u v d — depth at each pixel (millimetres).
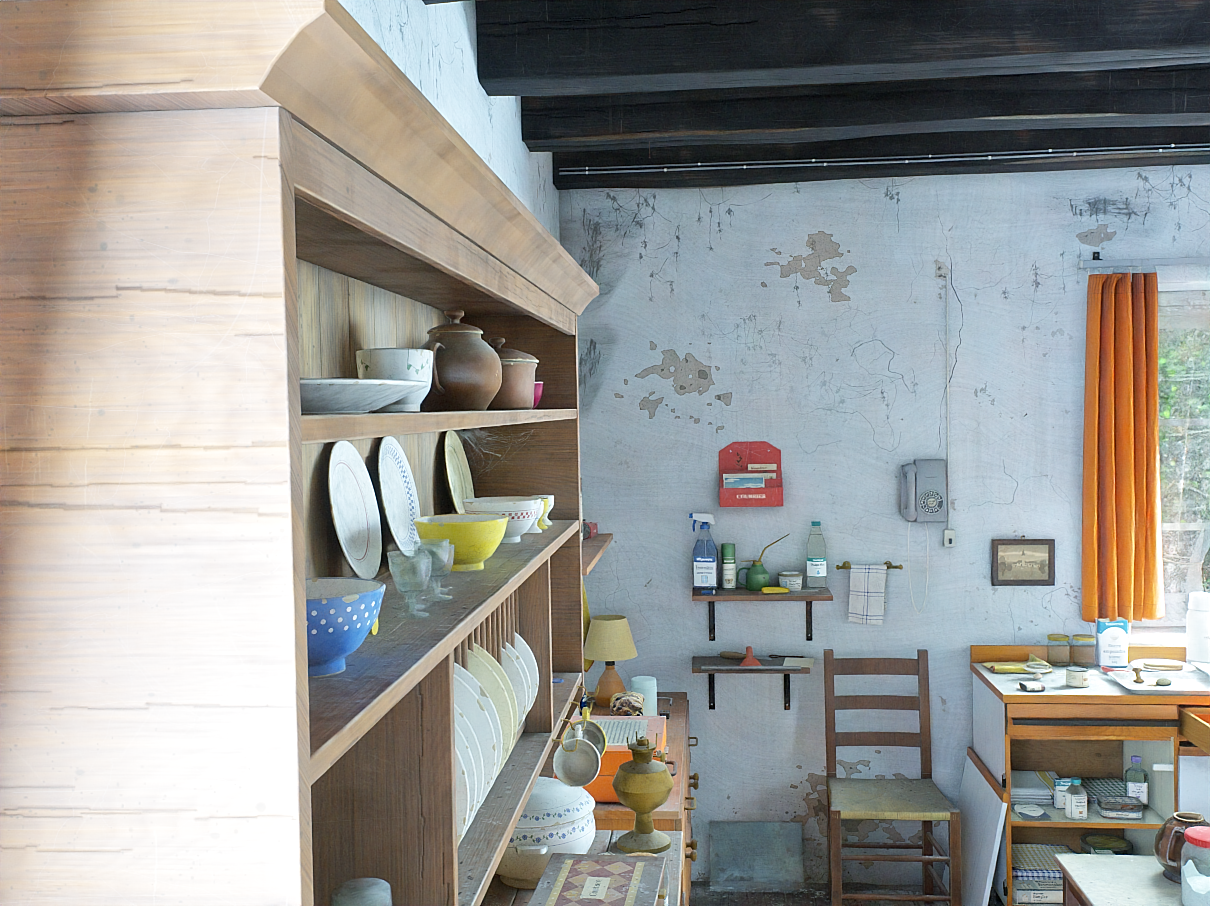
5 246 789
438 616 1366
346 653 1071
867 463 4384
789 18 2820
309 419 823
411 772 1271
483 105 2963
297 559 789
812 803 4454
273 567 782
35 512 795
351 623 1050
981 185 4310
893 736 4315
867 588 4336
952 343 4344
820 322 4382
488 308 2331
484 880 1427
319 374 1597
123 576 791
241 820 791
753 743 4465
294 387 788
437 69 2449
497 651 1861
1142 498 4252
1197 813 3474
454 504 2266
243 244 775
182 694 791
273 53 728
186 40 732
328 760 854
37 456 793
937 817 3922
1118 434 4266
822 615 4421
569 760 2193
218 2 729
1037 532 4343
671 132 3521
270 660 785
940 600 4384
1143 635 4425
